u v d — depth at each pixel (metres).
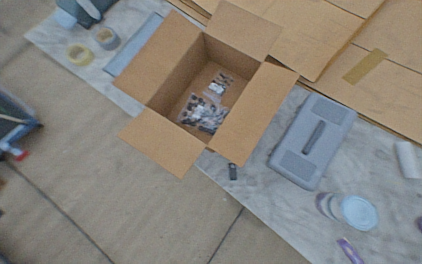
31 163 1.893
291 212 0.817
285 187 0.842
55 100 2.049
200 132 0.930
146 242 1.642
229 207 1.658
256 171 0.868
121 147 1.871
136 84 0.785
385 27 0.977
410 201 0.804
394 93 0.893
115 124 1.937
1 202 1.821
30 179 1.855
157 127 0.742
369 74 0.924
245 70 0.917
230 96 0.968
